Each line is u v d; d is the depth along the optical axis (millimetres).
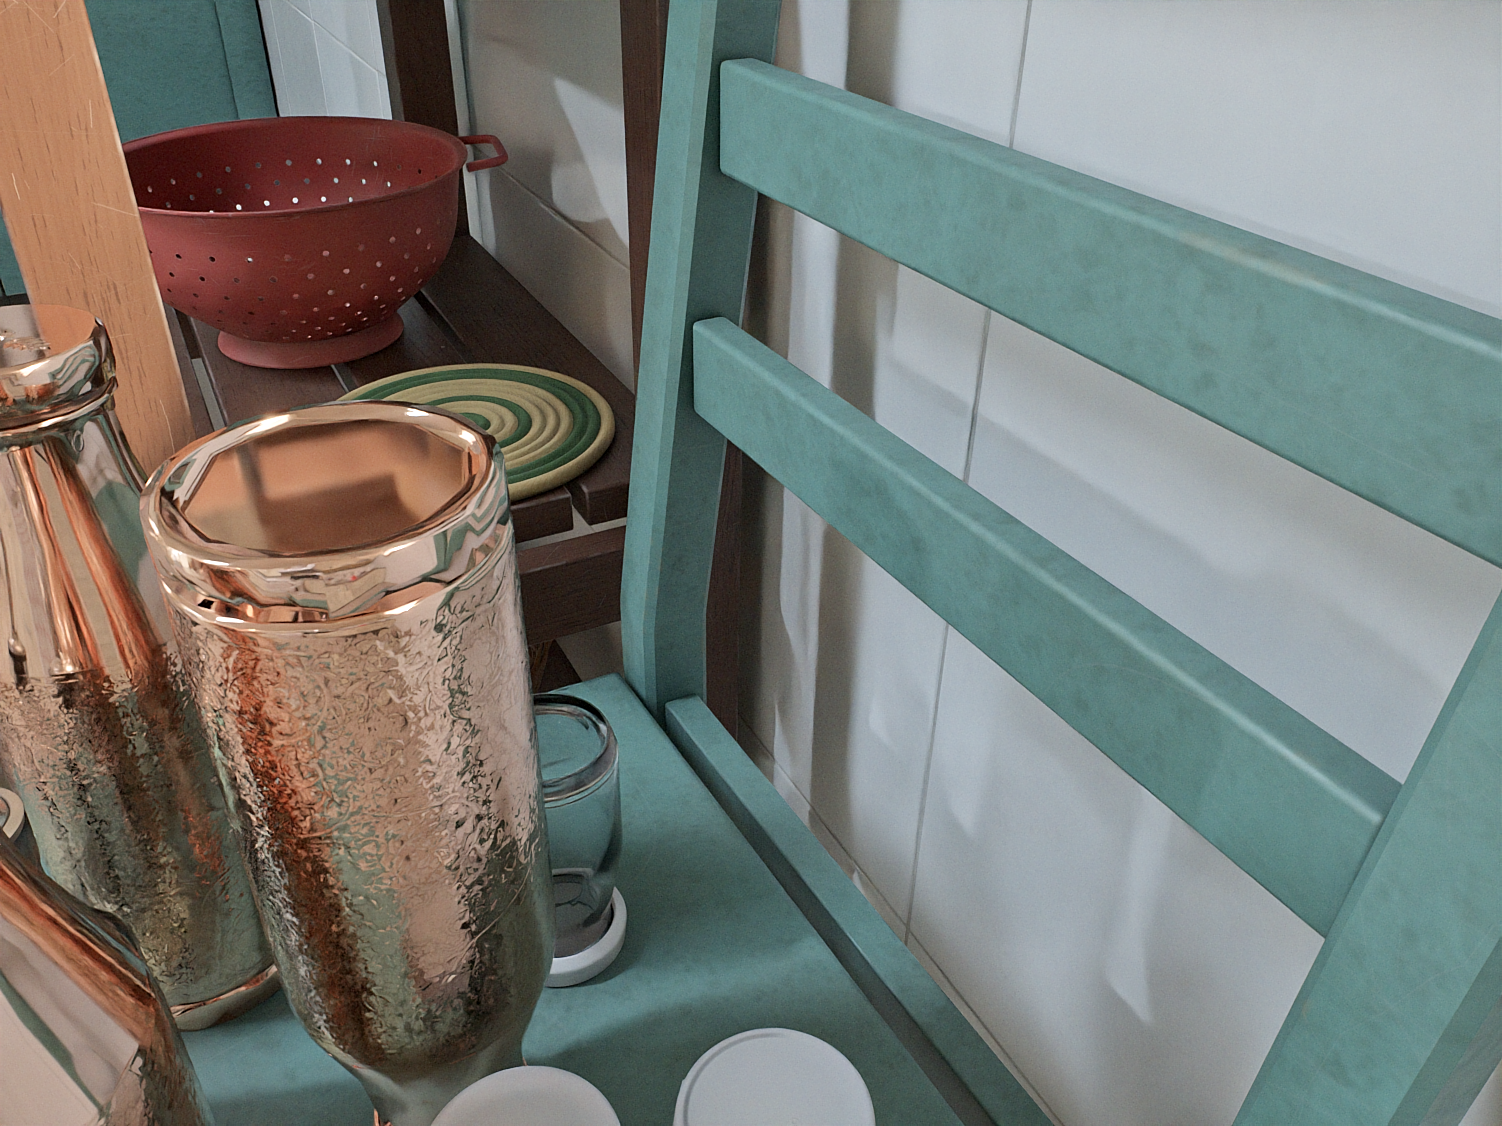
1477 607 308
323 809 267
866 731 633
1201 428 376
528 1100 300
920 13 450
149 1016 250
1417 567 320
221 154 860
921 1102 412
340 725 254
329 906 284
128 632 350
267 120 871
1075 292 317
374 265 740
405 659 252
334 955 294
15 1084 219
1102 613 325
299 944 297
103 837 376
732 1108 299
